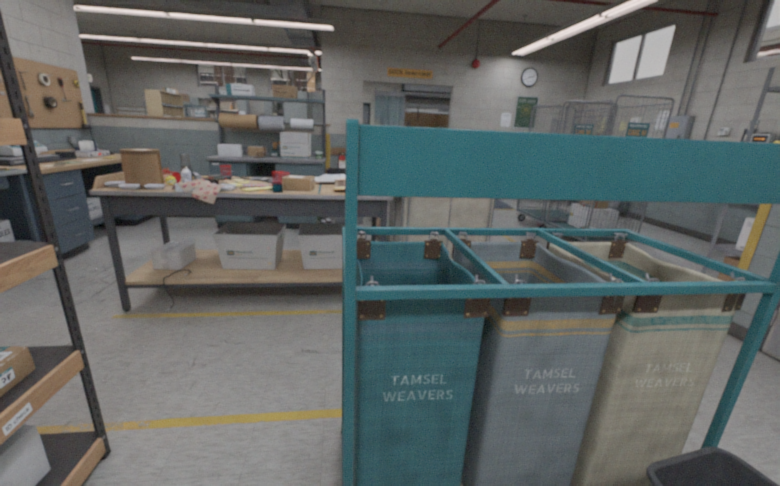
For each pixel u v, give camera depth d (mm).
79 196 3460
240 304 2666
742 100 4544
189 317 2458
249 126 4566
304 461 1432
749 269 2414
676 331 1006
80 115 4376
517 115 7415
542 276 1321
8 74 992
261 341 2219
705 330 1015
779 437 1652
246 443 1502
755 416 1775
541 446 1078
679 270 1170
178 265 2665
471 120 7333
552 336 956
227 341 2204
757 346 987
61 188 3236
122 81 10078
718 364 2185
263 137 4862
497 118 7384
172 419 1607
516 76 7174
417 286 821
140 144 4705
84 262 3321
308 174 4465
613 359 1042
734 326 2501
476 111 7289
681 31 5355
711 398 1888
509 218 5864
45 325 2290
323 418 1649
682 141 781
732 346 2389
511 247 1350
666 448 1144
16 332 2203
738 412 1797
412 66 6882
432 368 942
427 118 15820
